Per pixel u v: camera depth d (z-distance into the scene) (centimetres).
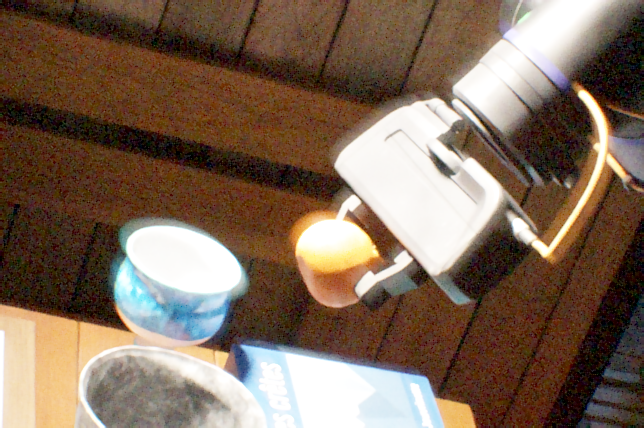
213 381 143.6
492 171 224.7
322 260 126.0
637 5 123.9
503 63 125.8
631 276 247.4
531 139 124.6
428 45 215.2
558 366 240.7
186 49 212.4
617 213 229.6
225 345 233.7
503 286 233.4
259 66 214.4
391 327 235.0
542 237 230.3
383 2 211.9
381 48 214.9
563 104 124.2
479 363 239.1
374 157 133.5
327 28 212.8
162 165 213.9
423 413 172.1
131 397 143.9
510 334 237.3
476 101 125.4
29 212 221.0
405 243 124.6
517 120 124.4
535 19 126.5
